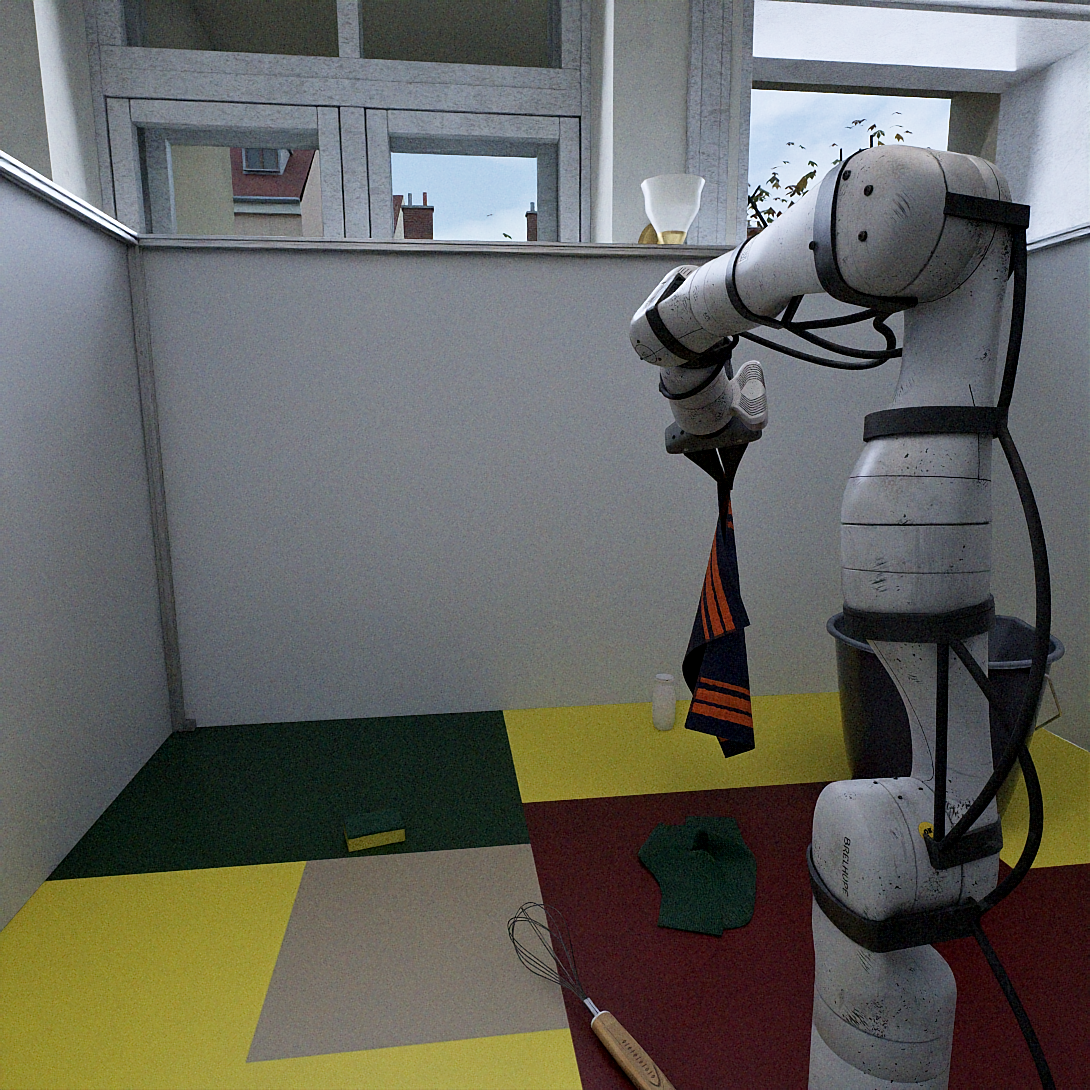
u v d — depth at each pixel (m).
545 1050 0.726
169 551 1.434
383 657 1.524
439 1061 0.715
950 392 0.491
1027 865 0.440
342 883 0.990
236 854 1.059
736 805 1.180
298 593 1.482
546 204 2.108
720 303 0.662
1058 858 1.032
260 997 0.796
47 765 1.016
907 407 0.493
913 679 0.509
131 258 1.331
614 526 1.539
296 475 1.445
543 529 1.522
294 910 0.936
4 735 0.920
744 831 1.106
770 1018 0.762
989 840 0.489
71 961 0.851
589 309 1.463
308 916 0.925
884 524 0.492
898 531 0.484
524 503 1.509
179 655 1.471
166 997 0.797
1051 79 2.124
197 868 1.026
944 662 0.471
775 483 1.567
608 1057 0.717
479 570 1.519
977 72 2.169
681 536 1.560
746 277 0.609
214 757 1.364
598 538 1.539
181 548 1.441
